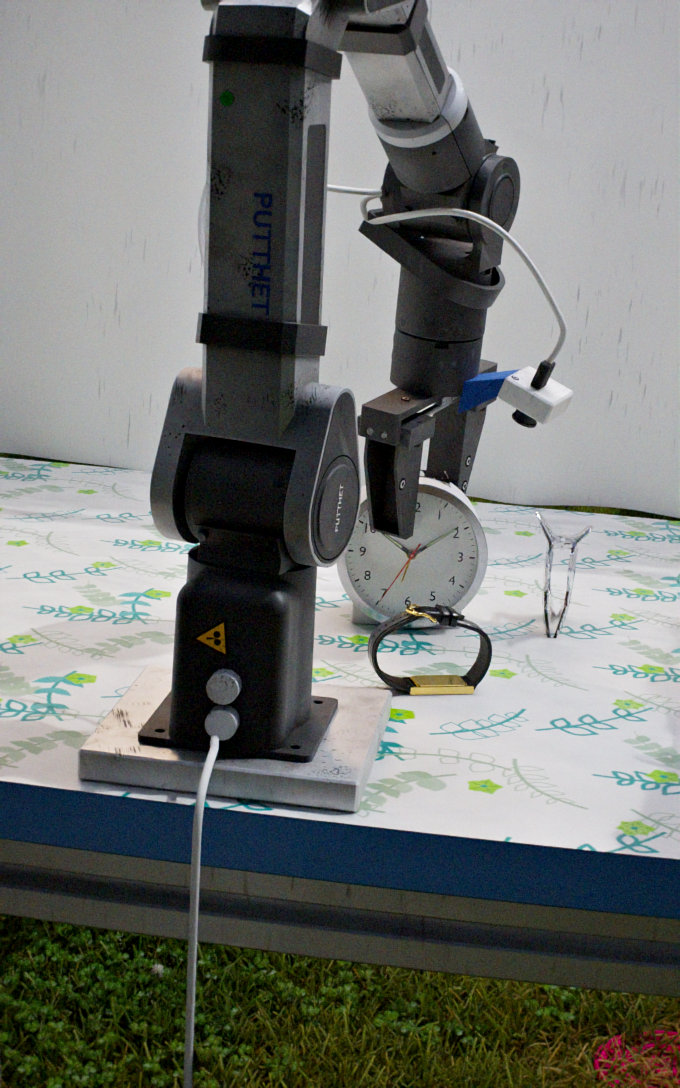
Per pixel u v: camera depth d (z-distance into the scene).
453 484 1.154
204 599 0.835
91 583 1.189
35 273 1.551
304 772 0.832
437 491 1.111
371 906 0.836
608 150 1.456
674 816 0.850
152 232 1.513
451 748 0.925
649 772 0.907
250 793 0.833
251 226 0.814
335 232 1.516
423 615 0.994
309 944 0.846
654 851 0.806
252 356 0.832
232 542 0.851
